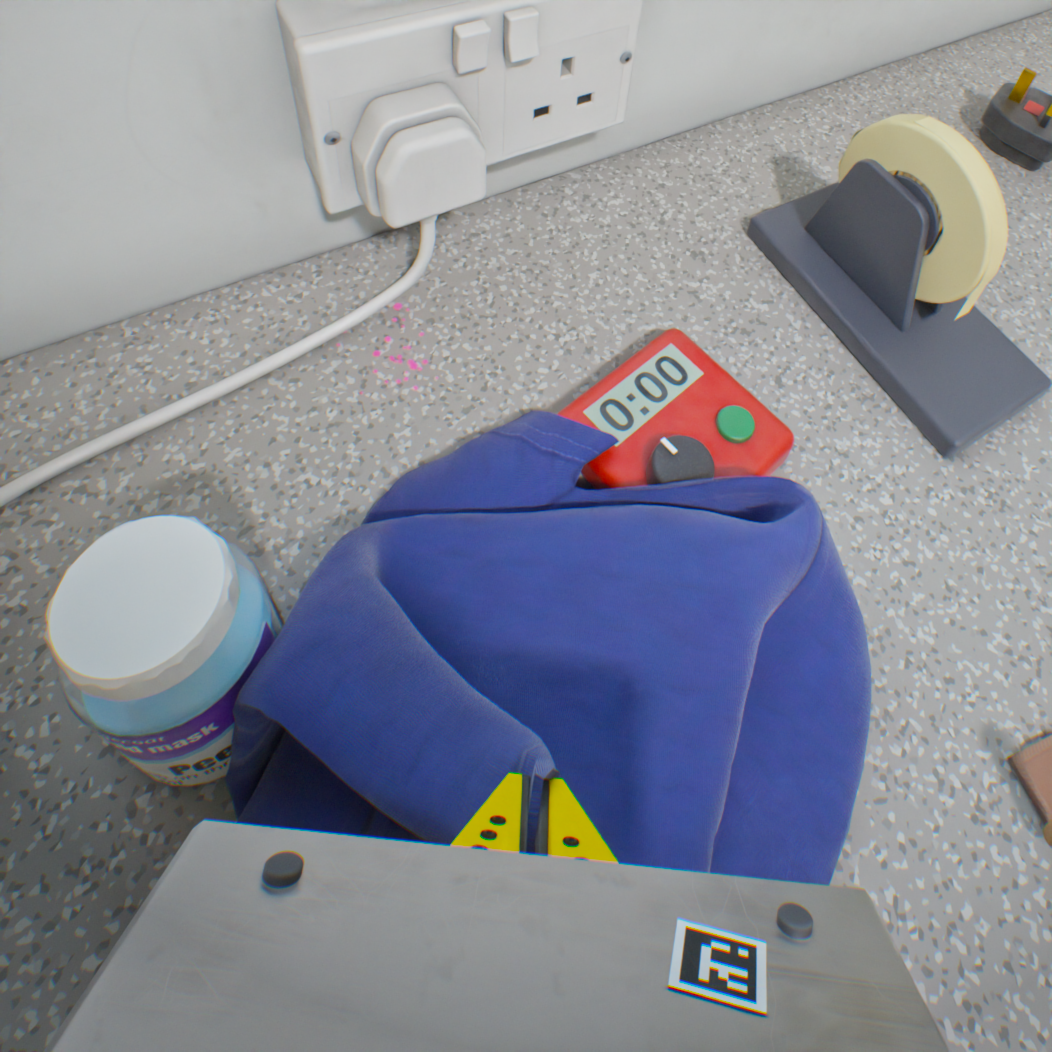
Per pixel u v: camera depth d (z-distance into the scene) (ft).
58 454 1.070
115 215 1.108
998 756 0.974
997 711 1.008
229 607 0.726
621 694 0.887
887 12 1.818
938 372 1.291
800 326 1.375
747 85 1.708
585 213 1.487
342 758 0.684
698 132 1.683
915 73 1.934
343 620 0.785
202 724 0.744
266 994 0.373
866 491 1.186
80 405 1.119
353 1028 0.363
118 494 1.046
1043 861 0.909
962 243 1.205
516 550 0.959
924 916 0.863
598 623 0.920
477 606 0.933
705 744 0.852
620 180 1.557
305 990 0.378
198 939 0.396
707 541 0.929
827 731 0.910
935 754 0.967
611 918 0.452
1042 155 1.686
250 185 1.196
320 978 0.385
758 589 0.897
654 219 1.499
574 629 0.920
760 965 0.435
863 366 1.336
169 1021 0.353
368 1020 0.368
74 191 1.054
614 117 1.356
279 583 1.000
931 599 1.091
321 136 1.062
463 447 1.097
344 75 1.021
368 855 0.469
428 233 1.208
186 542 0.739
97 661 0.668
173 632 0.690
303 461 1.107
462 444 1.153
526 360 1.260
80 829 0.821
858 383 1.312
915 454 1.238
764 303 1.399
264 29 1.052
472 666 0.905
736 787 0.882
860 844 0.898
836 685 0.926
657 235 1.473
